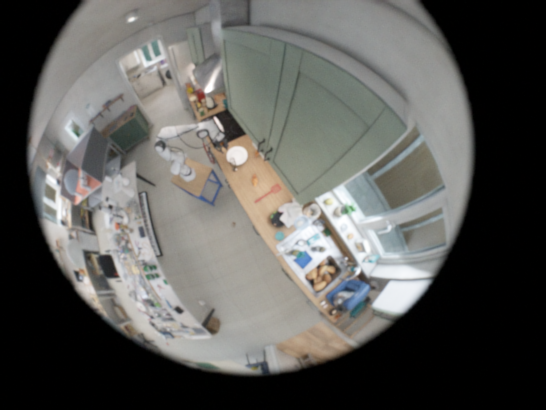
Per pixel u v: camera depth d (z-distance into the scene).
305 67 0.305
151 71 3.327
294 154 0.580
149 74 3.368
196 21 1.648
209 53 1.150
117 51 1.113
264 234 1.048
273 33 0.420
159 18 0.938
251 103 0.731
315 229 1.050
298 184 0.660
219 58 0.959
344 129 0.297
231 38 0.535
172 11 0.811
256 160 1.468
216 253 1.577
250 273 1.409
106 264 0.543
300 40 0.366
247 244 1.682
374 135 0.212
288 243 0.994
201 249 1.592
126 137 2.192
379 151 0.211
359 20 0.209
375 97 0.175
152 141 2.708
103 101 1.539
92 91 1.157
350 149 0.296
